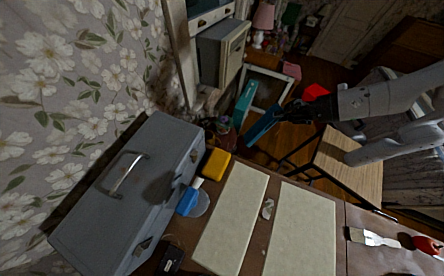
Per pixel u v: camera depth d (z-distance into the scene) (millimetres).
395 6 1712
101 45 244
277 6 1445
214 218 417
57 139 235
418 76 156
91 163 325
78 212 245
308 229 403
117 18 248
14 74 156
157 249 362
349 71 2638
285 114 341
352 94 219
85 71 238
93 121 293
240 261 356
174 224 401
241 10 866
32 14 150
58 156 246
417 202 807
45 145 219
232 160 528
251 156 1407
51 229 274
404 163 964
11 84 157
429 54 1720
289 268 347
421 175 830
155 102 485
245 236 391
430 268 340
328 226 407
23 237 226
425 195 776
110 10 230
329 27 2305
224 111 1705
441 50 1638
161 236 381
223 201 446
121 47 284
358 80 2454
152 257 350
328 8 1982
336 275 336
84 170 312
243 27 702
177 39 424
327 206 442
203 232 394
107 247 219
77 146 277
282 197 458
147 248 281
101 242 222
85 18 202
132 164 270
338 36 2367
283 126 1644
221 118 741
